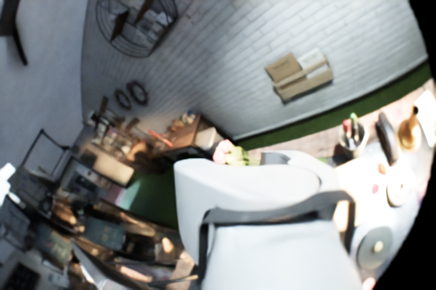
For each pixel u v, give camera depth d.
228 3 0.803
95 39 1.442
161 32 1.051
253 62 1.085
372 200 0.129
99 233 0.519
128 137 3.632
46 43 0.925
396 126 0.121
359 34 0.449
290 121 1.362
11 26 0.351
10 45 0.538
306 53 0.812
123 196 4.799
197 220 0.083
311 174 0.058
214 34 1.030
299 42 0.783
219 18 0.913
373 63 0.483
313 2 0.530
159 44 1.275
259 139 1.732
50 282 1.231
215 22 0.948
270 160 0.124
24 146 1.342
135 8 0.900
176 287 0.411
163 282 0.142
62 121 2.460
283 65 0.955
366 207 0.106
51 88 1.467
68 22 1.027
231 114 1.673
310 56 0.776
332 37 0.611
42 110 1.496
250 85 1.267
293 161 0.082
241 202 0.056
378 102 0.552
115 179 4.900
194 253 0.087
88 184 10.652
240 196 0.057
